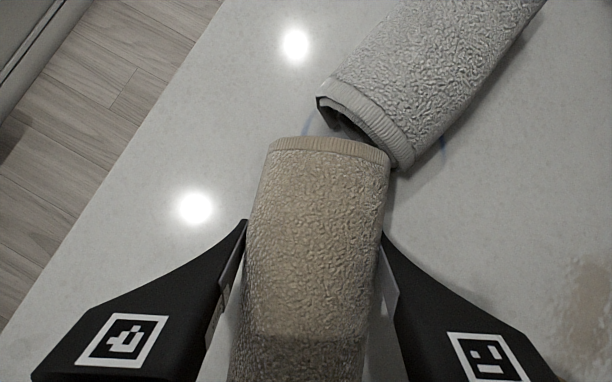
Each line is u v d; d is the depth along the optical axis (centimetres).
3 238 104.5
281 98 20.1
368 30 20.9
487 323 10.6
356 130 18.7
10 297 102.0
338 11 21.0
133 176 19.1
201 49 20.3
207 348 10.9
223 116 19.8
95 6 117.2
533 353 9.6
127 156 19.2
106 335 9.2
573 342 18.5
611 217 19.7
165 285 11.4
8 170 107.7
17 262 103.6
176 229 18.7
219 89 20.0
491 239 19.2
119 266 18.3
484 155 20.0
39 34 106.7
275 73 20.3
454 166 19.8
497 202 19.6
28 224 105.4
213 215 18.9
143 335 9.3
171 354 8.8
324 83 16.7
